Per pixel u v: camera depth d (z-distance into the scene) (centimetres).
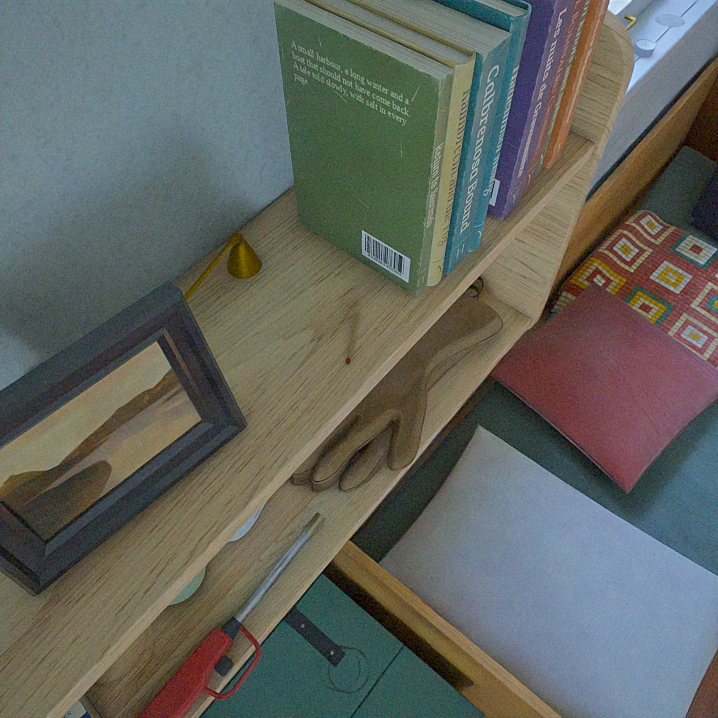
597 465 142.3
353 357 49.9
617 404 143.1
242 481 44.4
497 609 121.1
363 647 115.2
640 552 125.4
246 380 48.8
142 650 65.3
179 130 46.0
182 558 41.6
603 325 155.2
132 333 35.8
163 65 41.9
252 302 52.9
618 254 178.3
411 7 40.6
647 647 116.5
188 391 41.7
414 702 110.4
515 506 130.2
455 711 109.6
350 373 49.1
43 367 34.6
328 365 49.5
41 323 45.7
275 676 112.8
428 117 39.0
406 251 49.7
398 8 40.6
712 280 173.9
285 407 47.6
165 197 48.5
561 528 127.3
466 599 122.8
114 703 62.7
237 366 49.5
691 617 119.2
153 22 39.7
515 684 100.1
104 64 38.6
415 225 46.9
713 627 119.3
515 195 56.8
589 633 118.0
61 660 38.3
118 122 41.6
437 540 128.7
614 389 145.1
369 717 109.2
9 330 43.8
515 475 135.2
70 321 47.8
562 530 127.1
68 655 38.5
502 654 119.1
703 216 183.9
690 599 120.7
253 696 111.1
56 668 38.1
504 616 120.5
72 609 39.9
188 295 49.9
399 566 128.8
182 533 42.5
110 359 36.3
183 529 42.6
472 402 168.3
